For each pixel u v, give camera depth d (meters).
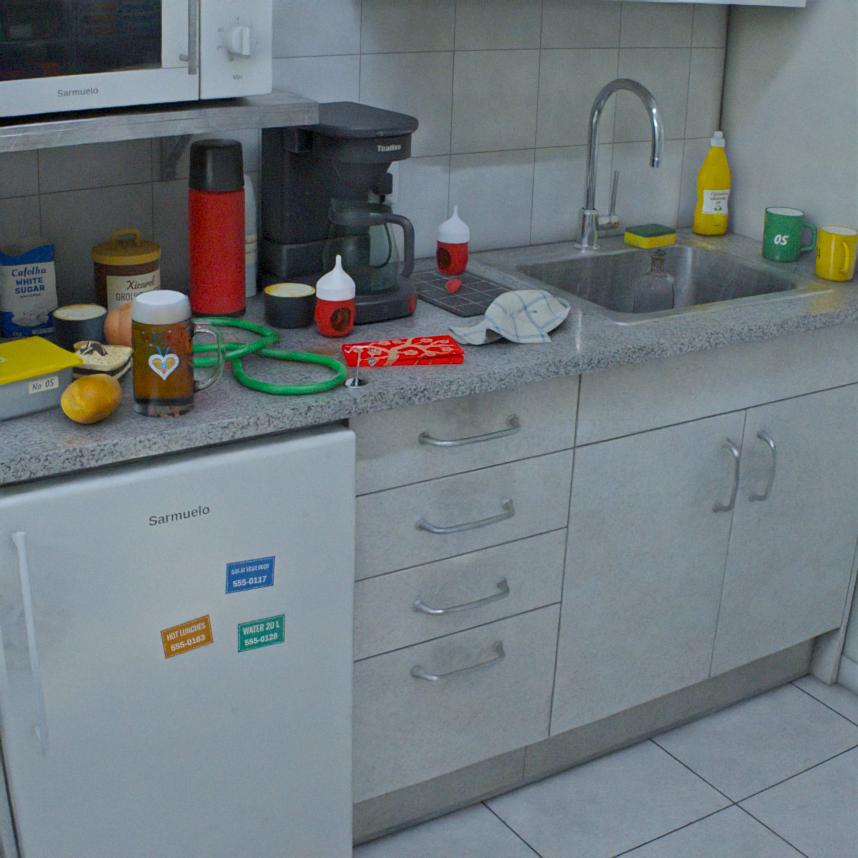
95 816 1.880
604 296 2.698
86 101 1.756
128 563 1.775
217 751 1.959
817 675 2.871
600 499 2.260
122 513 1.745
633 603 2.394
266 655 1.947
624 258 2.700
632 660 2.447
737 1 2.412
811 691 2.820
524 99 2.593
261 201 2.291
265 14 1.849
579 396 2.159
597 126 2.604
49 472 1.670
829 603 2.732
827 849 2.314
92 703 1.816
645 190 2.833
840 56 2.562
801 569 2.636
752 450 2.430
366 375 1.963
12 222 2.141
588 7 2.599
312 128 2.111
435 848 2.321
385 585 2.075
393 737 2.193
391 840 2.338
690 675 2.557
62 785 1.833
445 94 2.496
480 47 2.501
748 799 2.462
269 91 1.893
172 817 1.955
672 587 2.437
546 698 2.357
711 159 2.811
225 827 2.016
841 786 2.495
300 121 1.938
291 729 2.019
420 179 2.530
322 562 1.945
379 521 2.027
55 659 1.762
